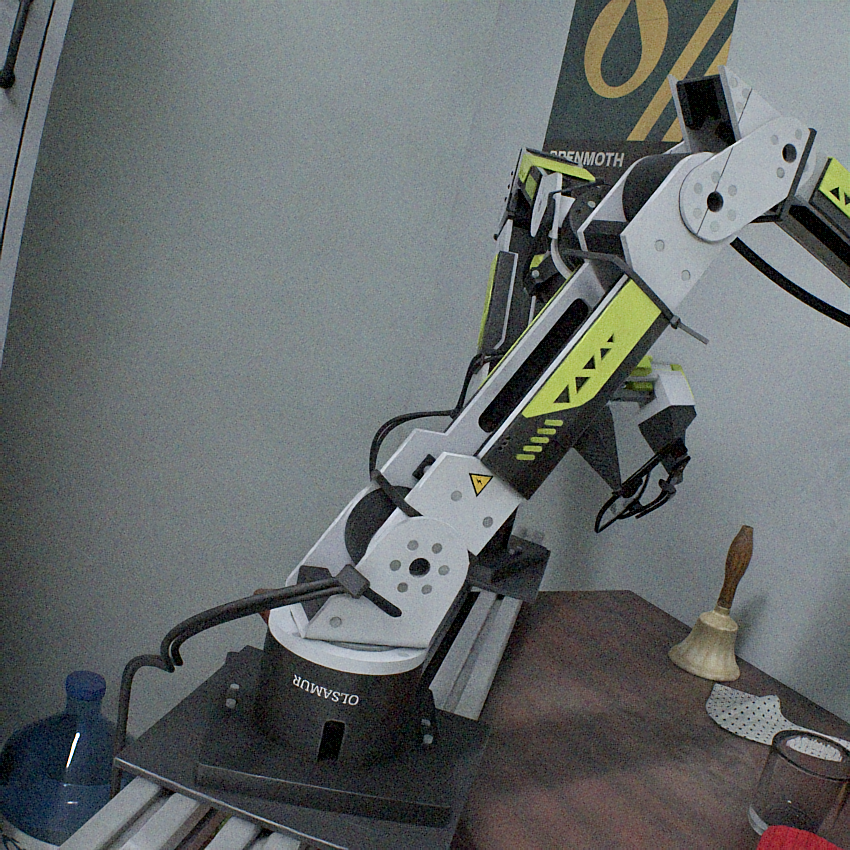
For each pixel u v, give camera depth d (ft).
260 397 4.982
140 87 4.187
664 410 2.304
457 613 2.968
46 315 4.283
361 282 5.089
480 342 3.107
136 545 4.853
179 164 4.401
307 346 5.037
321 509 5.368
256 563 5.253
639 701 2.590
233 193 4.584
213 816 1.549
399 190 5.041
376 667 1.534
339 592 1.494
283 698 1.567
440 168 5.127
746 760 2.315
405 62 4.832
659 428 2.318
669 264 1.574
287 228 4.785
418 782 1.567
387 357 5.304
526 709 2.396
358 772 1.557
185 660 5.193
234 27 4.322
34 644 4.698
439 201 5.184
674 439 2.165
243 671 1.835
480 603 2.764
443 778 1.599
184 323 4.653
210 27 4.263
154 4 4.090
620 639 3.079
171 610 5.063
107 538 4.758
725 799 2.081
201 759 1.475
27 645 4.679
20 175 2.737
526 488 1.586
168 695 5.199
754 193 1.574
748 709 2.541
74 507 4.620
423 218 5.165
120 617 4.916
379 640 1.572
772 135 1.557
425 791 1.542
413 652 1.603
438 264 5.298
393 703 1.580
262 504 5.168
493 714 2.327
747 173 1.559
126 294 4.458
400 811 1.501
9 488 4.416
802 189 1.619
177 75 4.259
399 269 5.182
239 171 4.565
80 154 4.142
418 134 4.998
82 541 4.691
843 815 2.070
